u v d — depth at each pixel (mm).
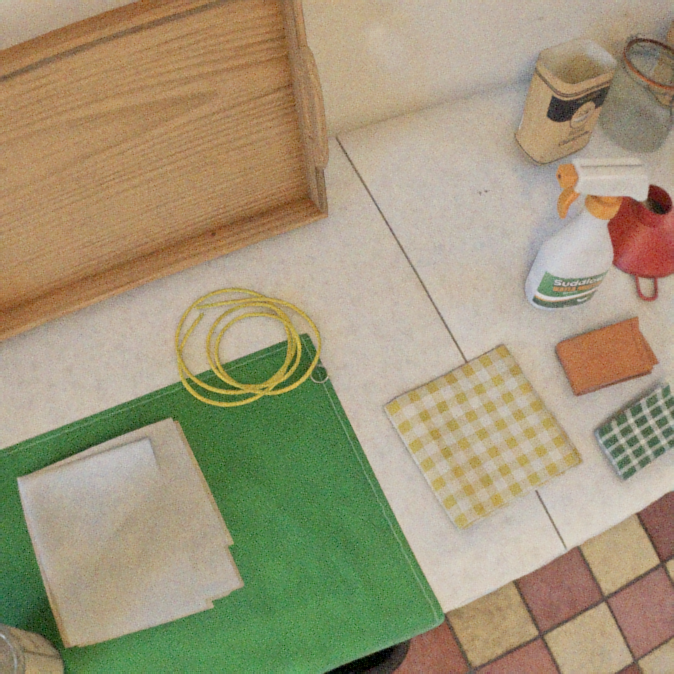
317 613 668
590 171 624
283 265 841
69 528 687
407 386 775
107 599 659
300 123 787
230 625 662
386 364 786
